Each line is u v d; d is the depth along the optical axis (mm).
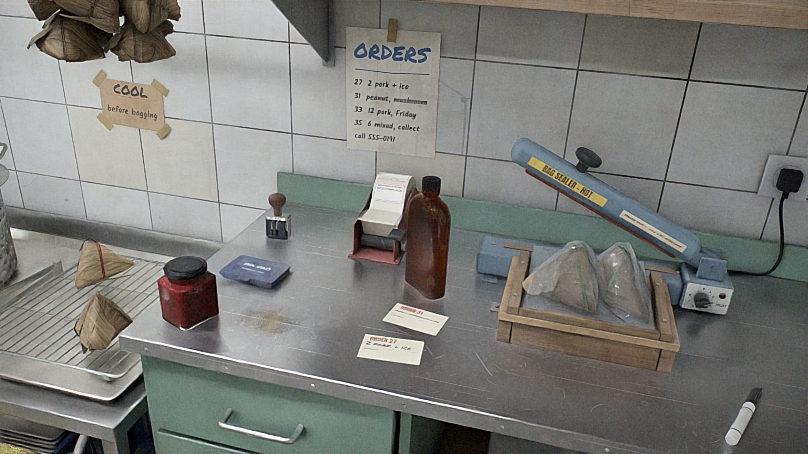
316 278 1180
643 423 866
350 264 1234
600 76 1225
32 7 998
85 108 1566
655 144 1249
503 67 1266
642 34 1177
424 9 1261
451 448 1344
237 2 1356
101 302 1233
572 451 1298
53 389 1158
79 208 1700
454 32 1264
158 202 1623
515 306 989
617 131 1258
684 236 1102
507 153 1334
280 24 1350
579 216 1322
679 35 1162
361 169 1437
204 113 1485
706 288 1103
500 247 1209
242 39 1386
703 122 1210
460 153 1361
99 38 1143
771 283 1243
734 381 958
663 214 1300
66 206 1709
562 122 1279
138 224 1669
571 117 1270
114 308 1260
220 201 1572
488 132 1327
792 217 1237
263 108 1440
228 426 976
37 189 1712
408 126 1365
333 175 1462
